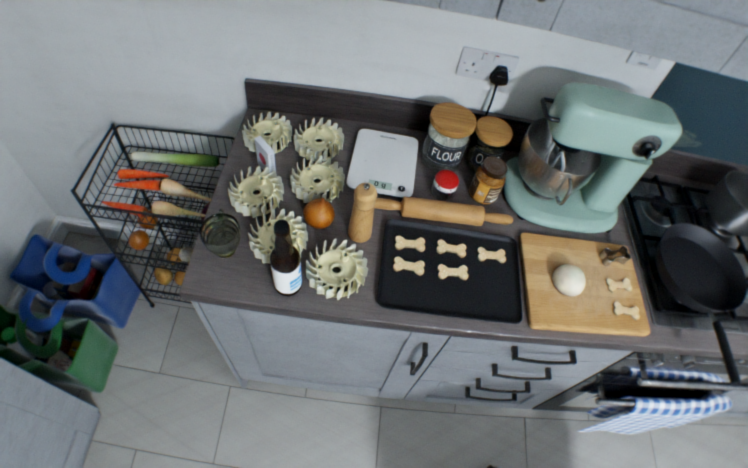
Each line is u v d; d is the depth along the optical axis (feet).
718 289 3.357
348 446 5.254
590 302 3.288
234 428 5.206
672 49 2.193
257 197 3.454
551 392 4.574
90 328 4.784
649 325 3.291
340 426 5.385
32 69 3.919
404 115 4.081
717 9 2.001
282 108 4.122
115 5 3.335
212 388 5.449
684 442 5.631
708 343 3.249
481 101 3.932
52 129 4.625
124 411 5.119
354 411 5.514
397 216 3.617
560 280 3.252
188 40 3.606
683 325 3.299
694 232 3.584
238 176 3.669
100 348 5.047
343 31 3.467
